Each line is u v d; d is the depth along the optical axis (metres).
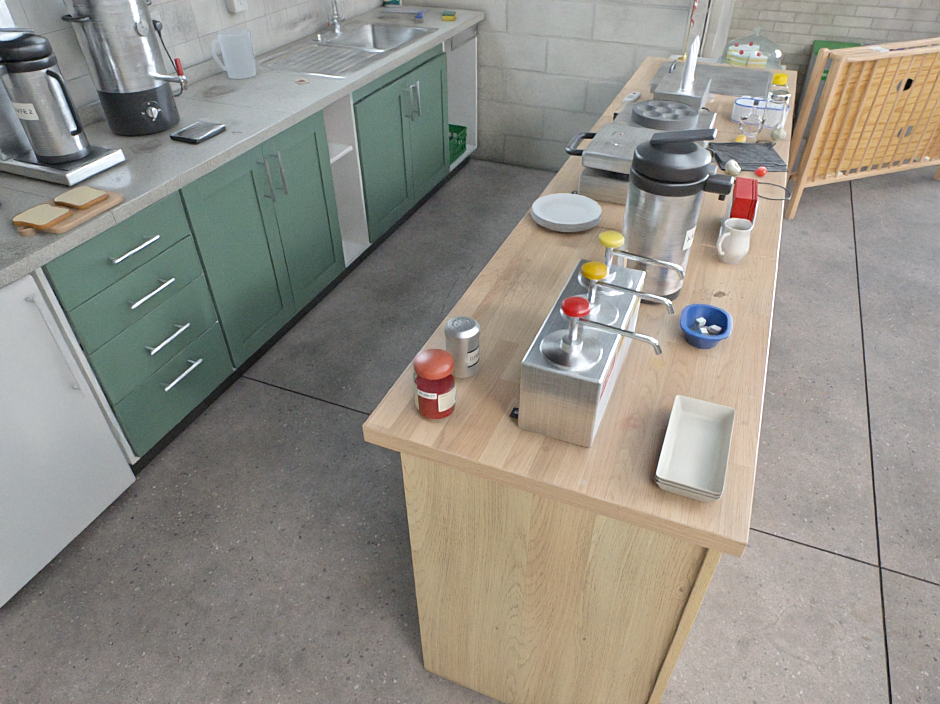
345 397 2.530
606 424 1.134
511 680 1.546
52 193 1.871
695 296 1.442
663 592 1.118
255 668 1.711
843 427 2.386
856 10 4.357
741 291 1.457
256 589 1.891
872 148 3.643
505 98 4.012
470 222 3.644
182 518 2.087
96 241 1.783
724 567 1.936
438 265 3.288
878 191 3.942
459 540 1.268
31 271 1.612
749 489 1.020
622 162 1.719
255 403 2.506
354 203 3.101
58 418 1.822
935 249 3.394
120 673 1.703
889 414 2.438
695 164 1.224
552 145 4.073
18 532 1.794
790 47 4.625
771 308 1.405
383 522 2.073
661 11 3.402
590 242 1.632
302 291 2.763
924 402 2.488
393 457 2.288
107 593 1.882
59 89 1.836
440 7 3.832
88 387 1.892
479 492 1.151
